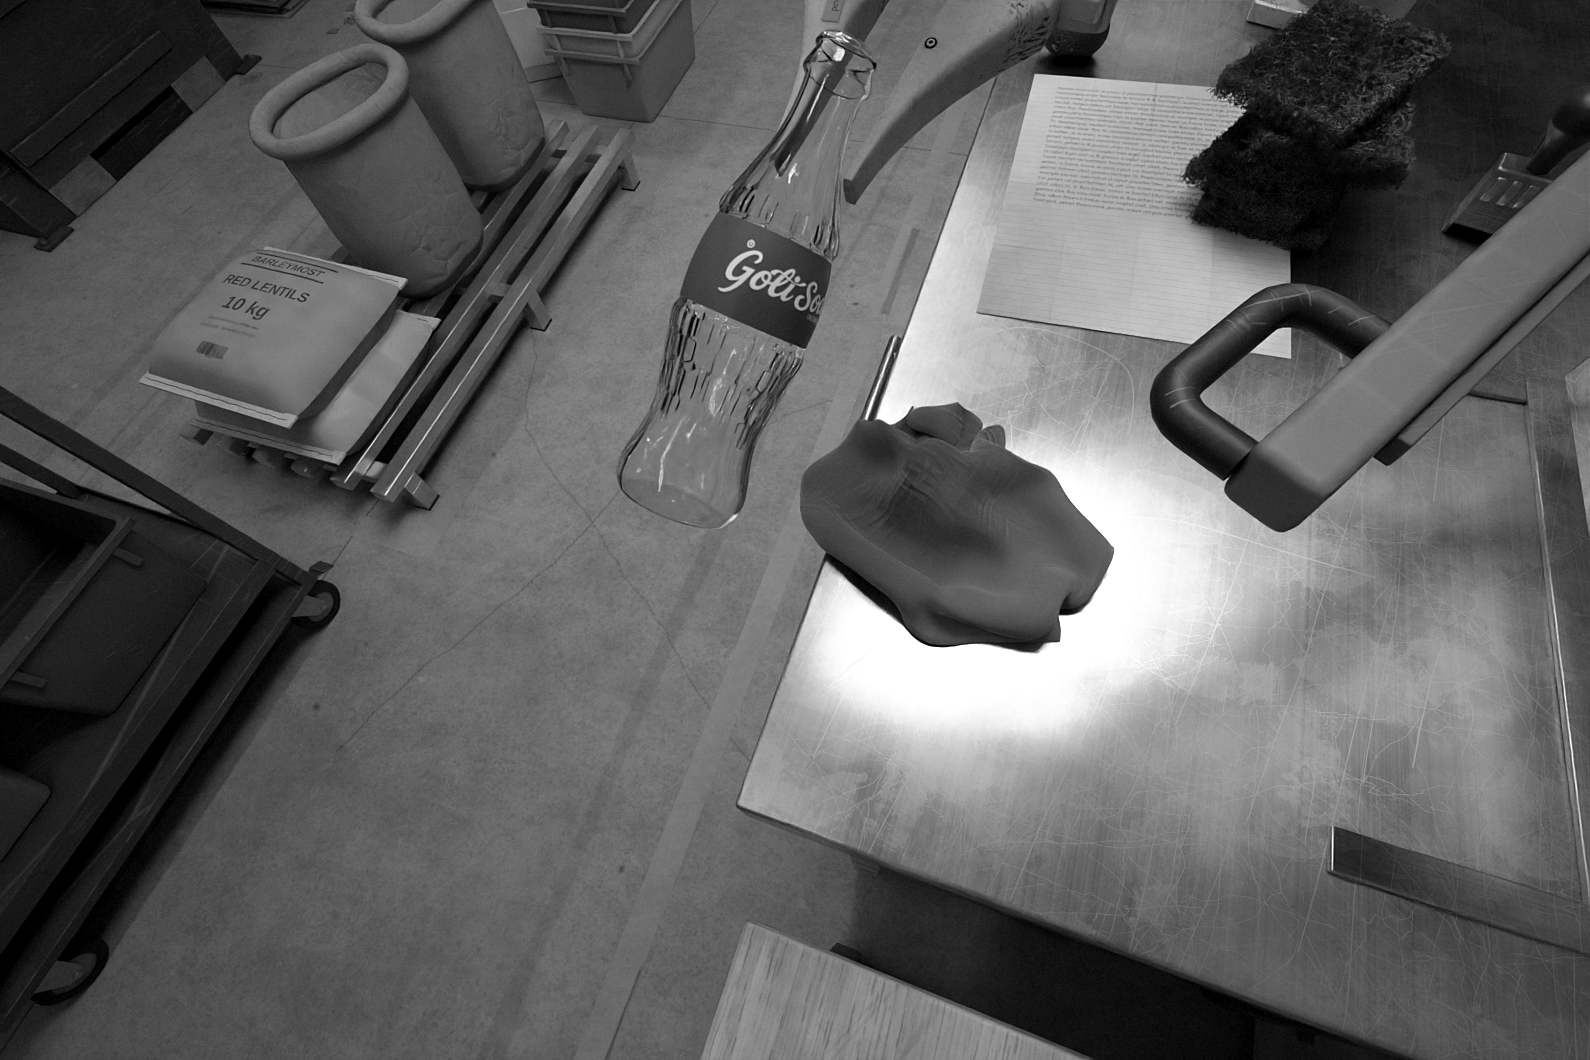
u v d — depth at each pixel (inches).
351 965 45.81
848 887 45.18
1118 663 15.68
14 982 41.72
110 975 46.89
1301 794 14.16
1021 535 17.06
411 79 62.75
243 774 52.35
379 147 55.72
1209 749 14.70
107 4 83.17
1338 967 12.82
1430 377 8.40
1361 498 16.93
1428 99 23.08
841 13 10.39
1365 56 18.33
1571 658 14.70
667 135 83.04
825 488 18.52
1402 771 14.18
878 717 15.63
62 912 43.29
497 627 55.90
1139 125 23.78
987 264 21.56
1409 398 8.30
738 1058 14.33
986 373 19.68
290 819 50.50
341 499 63.12
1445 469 17.07
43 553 50.88
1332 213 20.32
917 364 20.05
